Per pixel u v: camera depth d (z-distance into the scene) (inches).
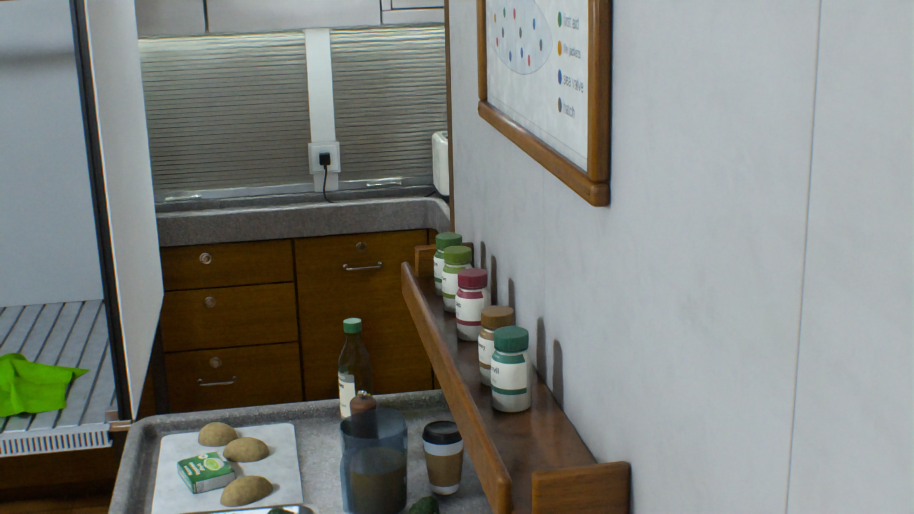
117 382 96.04
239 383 140.22
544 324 52.66
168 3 125.03
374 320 141.07
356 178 142.68
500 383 49.34
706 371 32.58
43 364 110.21
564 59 44.31
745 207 29.02
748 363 29.55
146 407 138.92
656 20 34.52
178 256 134.32
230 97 137.01
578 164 43.45
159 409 133.25
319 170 140.96
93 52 88.51
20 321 123.30
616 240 40.34
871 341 23.19
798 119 25.71
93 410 99.38
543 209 51.07
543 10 47.00
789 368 27.13
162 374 132.11
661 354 36.40
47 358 112.09
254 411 77.29
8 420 98.74
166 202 138.93
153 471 71.15
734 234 29.85
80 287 129.37
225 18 126.61
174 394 139.10
